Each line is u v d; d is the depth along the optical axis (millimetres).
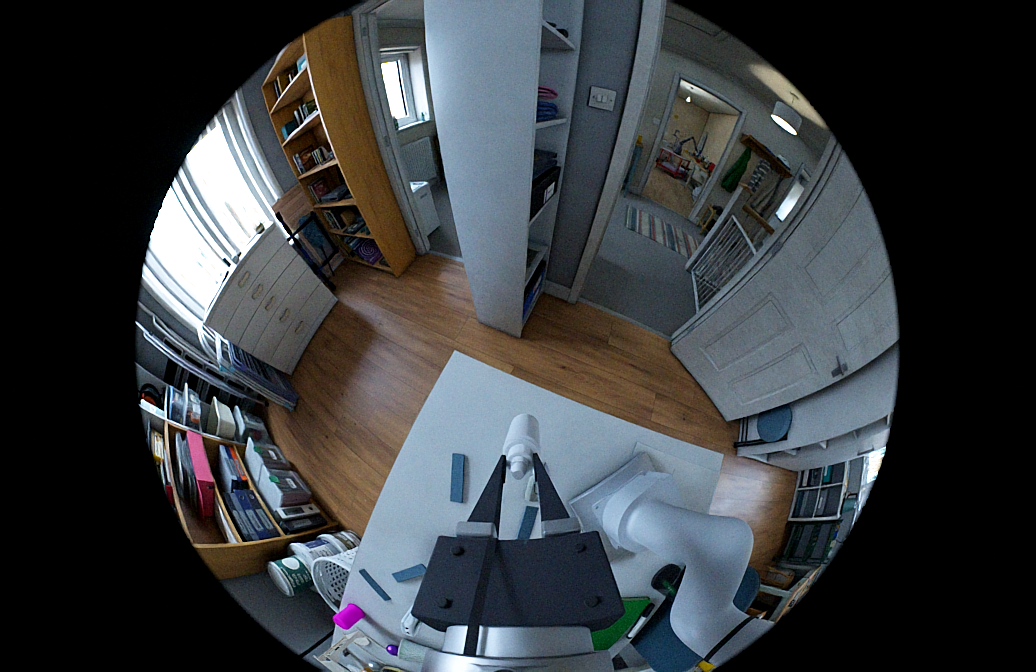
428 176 2018
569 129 508
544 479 157
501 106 285
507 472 365
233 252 535
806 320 356
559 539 87
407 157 1574
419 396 1140
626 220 1957
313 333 1274
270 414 971
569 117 454
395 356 1239
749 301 633
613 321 1375
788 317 453
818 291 254
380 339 1287
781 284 434
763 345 640
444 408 414
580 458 376
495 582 60
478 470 365
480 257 814
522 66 178
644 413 1114
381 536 281
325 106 271
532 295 1185
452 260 1588
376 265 1484
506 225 627
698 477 337
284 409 1012
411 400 1128
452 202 607
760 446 739
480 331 1322
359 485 884
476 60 169
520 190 495
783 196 815
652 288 1527
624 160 542
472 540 89
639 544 222
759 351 672
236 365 512
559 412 416
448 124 349
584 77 301
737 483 835
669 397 1152
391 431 1045
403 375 1189
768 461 771
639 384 1191
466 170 481
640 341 1316
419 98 1185
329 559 302
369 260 1463
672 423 1080
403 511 315
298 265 928
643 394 1164
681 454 367
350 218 1200
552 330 1334
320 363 1194
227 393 576
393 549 270
